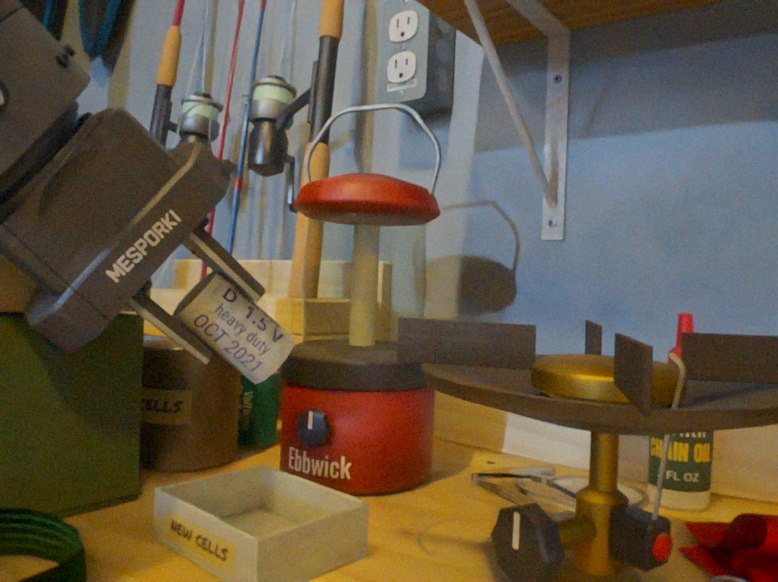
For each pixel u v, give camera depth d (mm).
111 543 304
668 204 476
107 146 271
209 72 837
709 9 463
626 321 490
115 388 358
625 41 502
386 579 286
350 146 676
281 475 354
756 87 441
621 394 232
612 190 502
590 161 514
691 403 265
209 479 339
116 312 282
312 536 283
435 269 600
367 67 667
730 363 253
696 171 465
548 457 499
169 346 501
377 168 651
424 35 563
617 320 494
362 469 397
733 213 448
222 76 819
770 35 436
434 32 570
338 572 291
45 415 322
